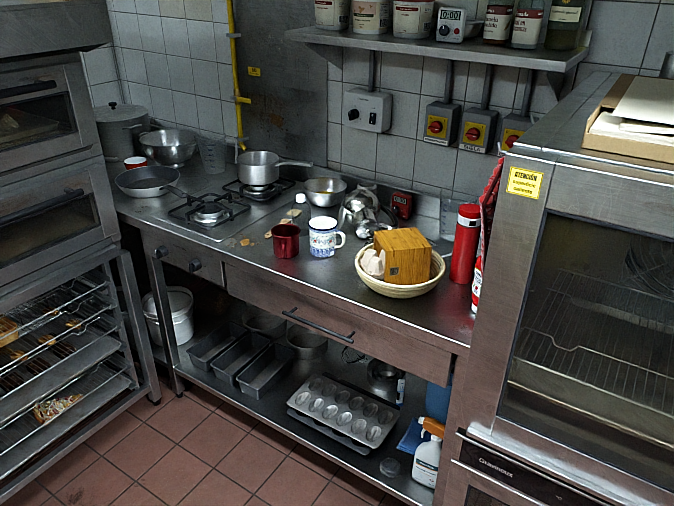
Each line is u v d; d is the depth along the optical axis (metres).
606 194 0.747
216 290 2.523
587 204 0.767
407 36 1.444
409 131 1.755
